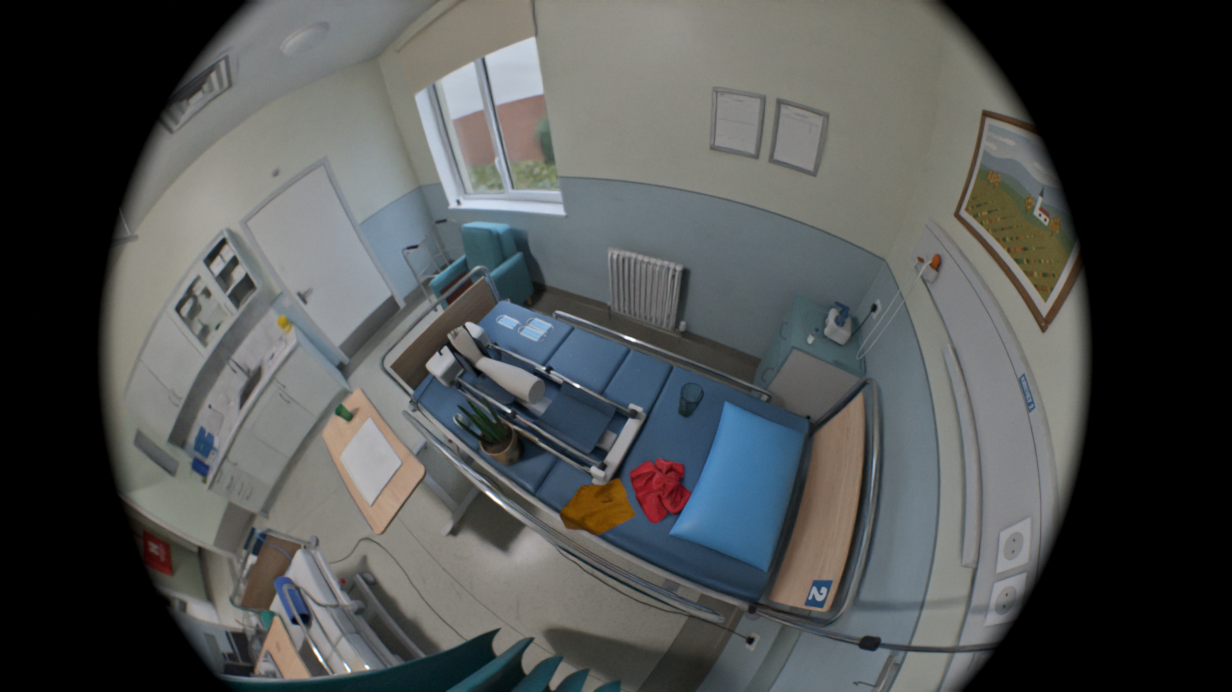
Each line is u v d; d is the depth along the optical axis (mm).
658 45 791
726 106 906
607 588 1229
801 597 517
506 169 2090
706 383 1268
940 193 392
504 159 2016
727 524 786
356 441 1039
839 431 850
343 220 1941
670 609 1107
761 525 756
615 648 985
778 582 700
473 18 835
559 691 544
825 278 1243
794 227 1172
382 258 2549
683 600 600
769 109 806
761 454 903
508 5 738
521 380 1123
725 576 745
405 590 1169
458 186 2531
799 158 897
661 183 1432
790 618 484
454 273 2354
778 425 1004
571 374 1377
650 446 1112
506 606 1168
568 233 2109
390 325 2866
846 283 1169
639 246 1865
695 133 1103
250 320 1303
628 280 1998
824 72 503
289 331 1668
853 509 541
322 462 1763
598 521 940
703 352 2186
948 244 364
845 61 392
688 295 1948
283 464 1533
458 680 444
